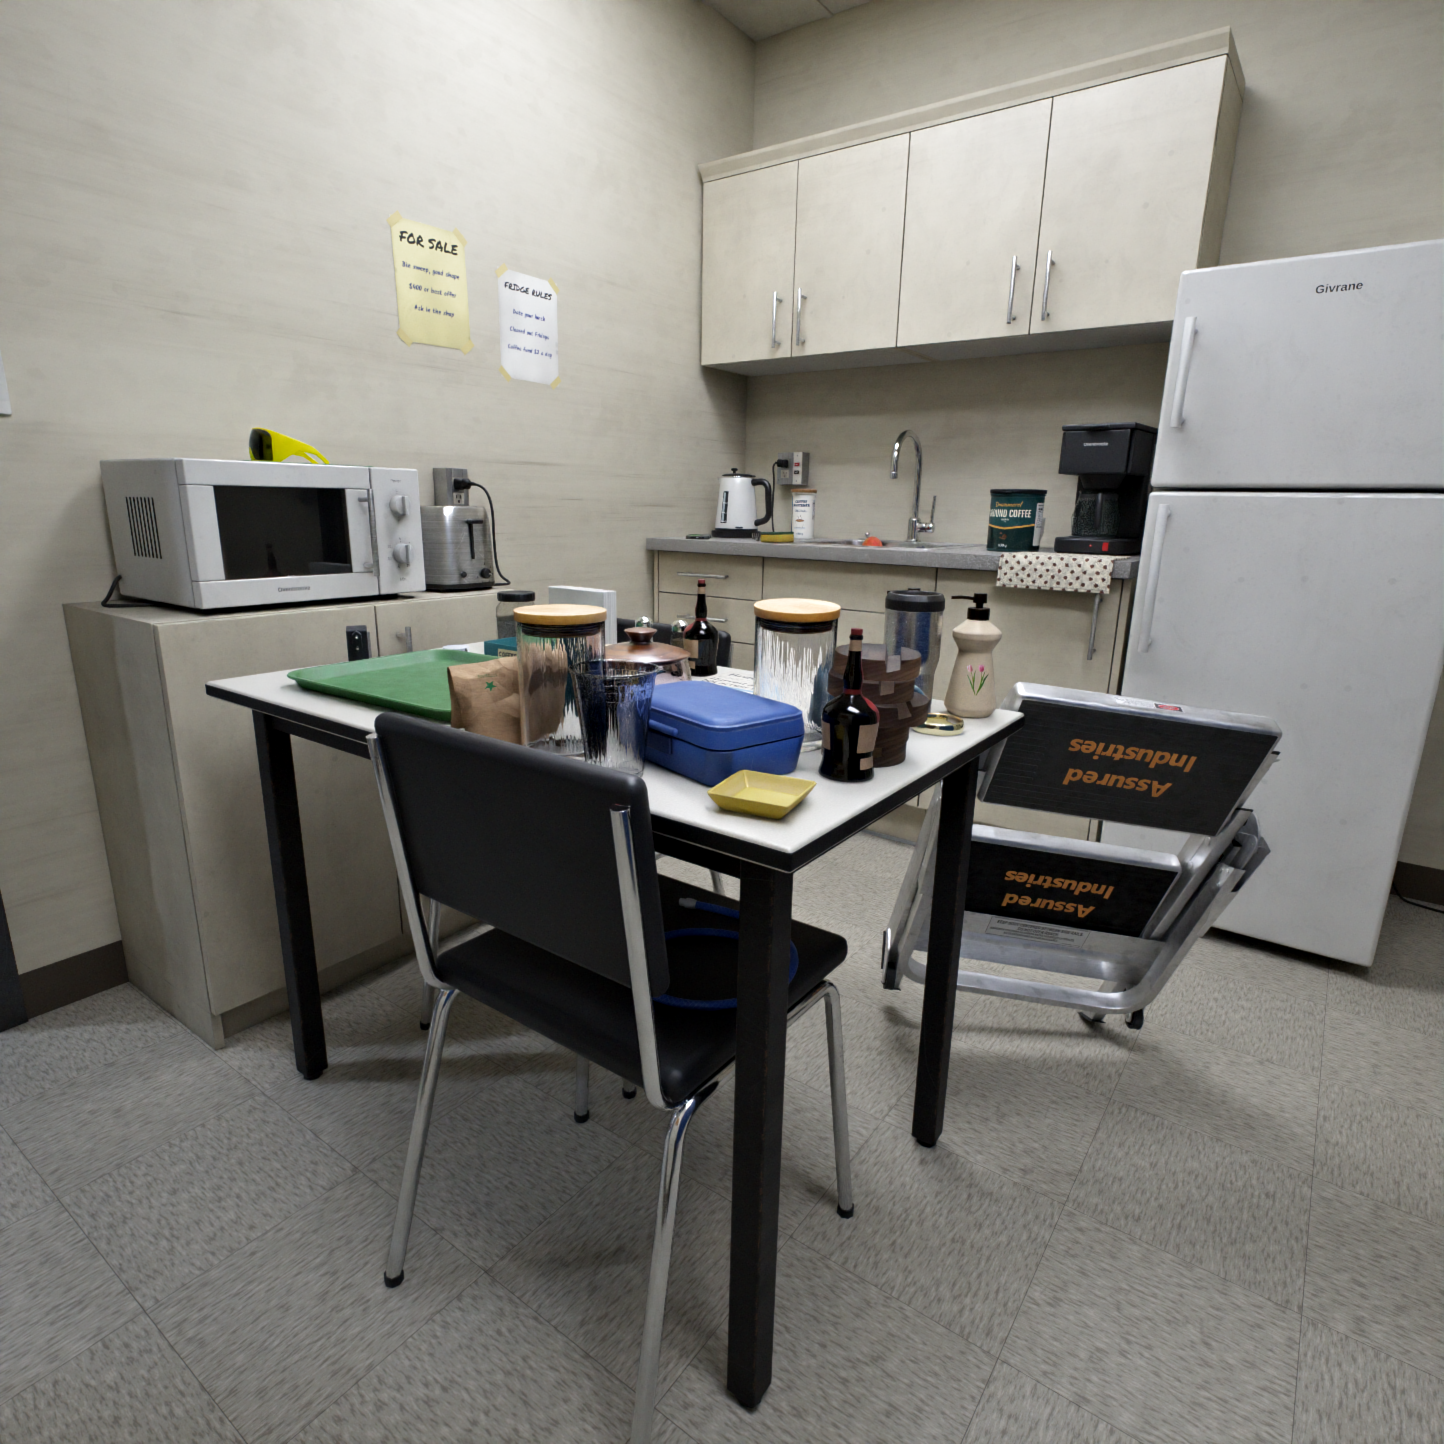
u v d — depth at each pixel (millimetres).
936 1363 1066
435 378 2224
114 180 1614
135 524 1598
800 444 3222
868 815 868
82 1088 1528
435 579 1958
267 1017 1738
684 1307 1134
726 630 2878
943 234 2465
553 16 2332
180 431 1772
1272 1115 1515
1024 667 2315
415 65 2045
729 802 825
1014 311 2394
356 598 1828
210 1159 1371
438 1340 1083
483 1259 1200
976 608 1206
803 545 2607
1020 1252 1227
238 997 1635
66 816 1721
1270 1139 1457
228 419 1842
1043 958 1621
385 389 2118
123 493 1603
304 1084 1549
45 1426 975
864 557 2485
